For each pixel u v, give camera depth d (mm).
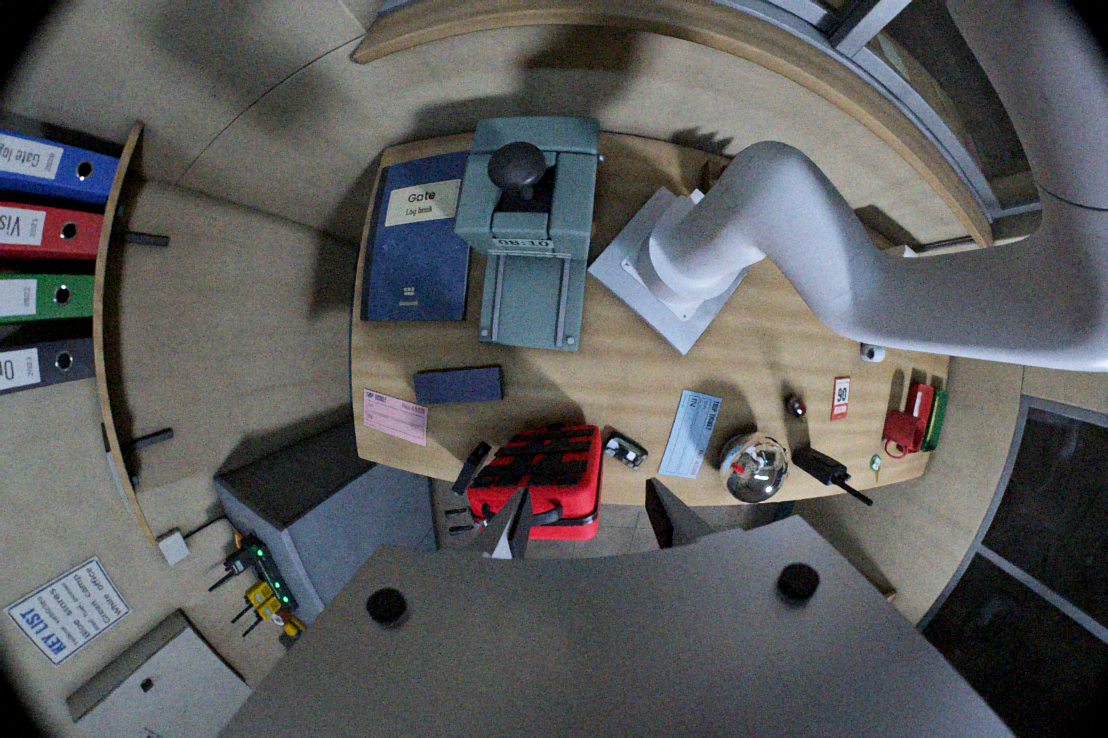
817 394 411
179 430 298
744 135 288
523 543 87
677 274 309
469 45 181
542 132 241
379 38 121
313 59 118
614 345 421
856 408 409
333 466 736
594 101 296
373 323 436
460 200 258
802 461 400
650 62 201
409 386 449
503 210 277
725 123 278
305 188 453
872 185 234
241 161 236
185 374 325
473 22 125
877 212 289
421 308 410
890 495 547
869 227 342
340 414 1086
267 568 394
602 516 1291
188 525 267
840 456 427
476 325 428
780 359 408
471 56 201
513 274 384
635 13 113
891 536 480
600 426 441
